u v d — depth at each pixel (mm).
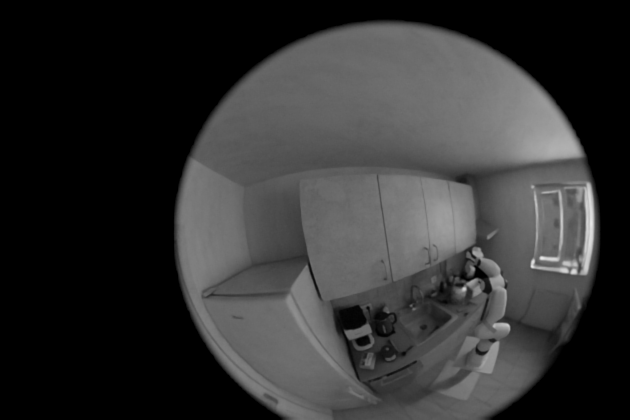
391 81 205
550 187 484
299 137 400
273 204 688
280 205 718
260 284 293
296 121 287
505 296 433
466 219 1129
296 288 338
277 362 164
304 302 362
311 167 760
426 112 385
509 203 1134
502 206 1251
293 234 780
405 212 798
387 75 175
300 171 755
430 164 1080
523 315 799
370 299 1055
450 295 1254
